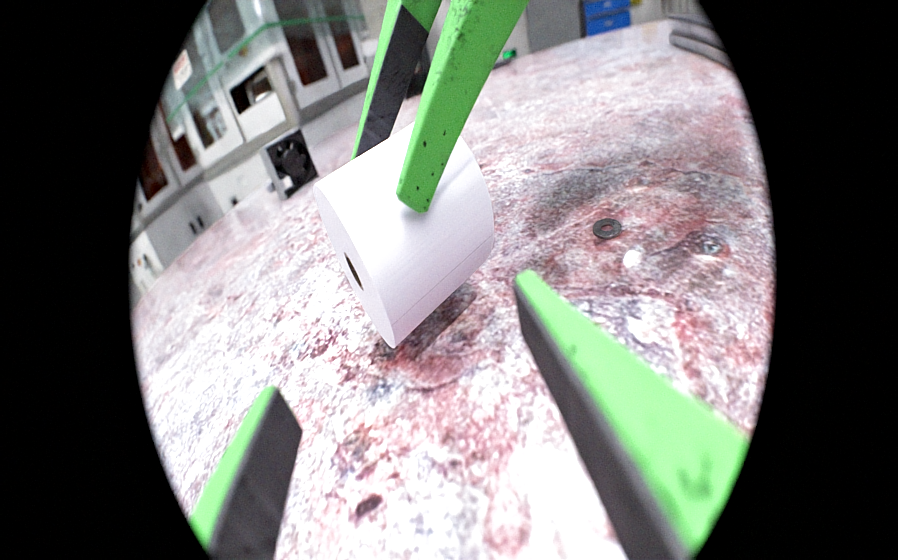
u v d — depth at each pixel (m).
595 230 0.159
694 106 0.243
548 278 0.148
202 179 2.948
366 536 0.090
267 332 0.201
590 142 0.251
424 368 0.133
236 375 0.176
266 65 1.439
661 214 0.153
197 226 2.876
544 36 4.343
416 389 0.126
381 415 0.122
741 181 0.149
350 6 2.208
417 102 0.829
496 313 0.143
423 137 0.093
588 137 0.260
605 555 0.068
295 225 0.364
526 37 4.727
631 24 4.314
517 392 0.110
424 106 0.092
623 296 0.124
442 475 0.097
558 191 0.207
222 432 0.143
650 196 0.168
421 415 0.116
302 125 1.615
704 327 0.100
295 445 0.062
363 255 0.096
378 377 0.138
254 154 1.729
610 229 0.159
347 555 0.087
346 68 2.127
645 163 0.197
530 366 0.116
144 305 0.406
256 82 1.596
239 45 1.349
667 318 0.109
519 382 0.113
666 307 0.113
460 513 0.087
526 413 0.103
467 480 0.094
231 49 1.366
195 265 0.427
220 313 0.255
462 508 0.088
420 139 0.093
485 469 0.094
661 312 0.112
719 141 0.187
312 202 0.416
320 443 0.121
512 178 0.247
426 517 0.089
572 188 0.204
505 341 0.129
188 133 1.696
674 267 0.125
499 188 0.242
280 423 0.059
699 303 0.108
